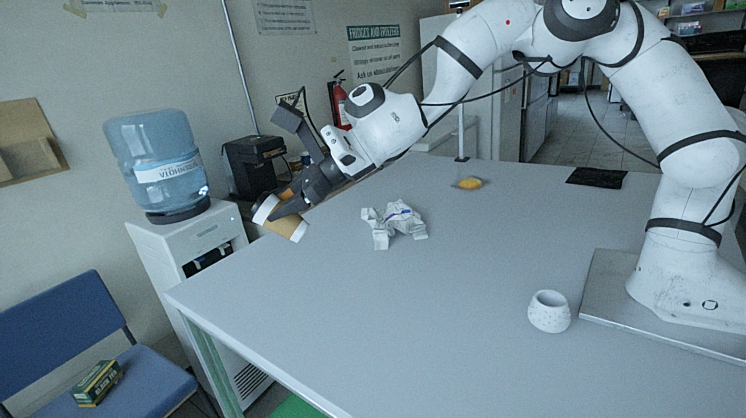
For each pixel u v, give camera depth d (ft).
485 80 9.553
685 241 2.115
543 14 1.976
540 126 14.012
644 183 4.238
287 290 3.086
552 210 3.878
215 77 5.524
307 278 3.219
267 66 6.284
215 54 5.472
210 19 5.332
